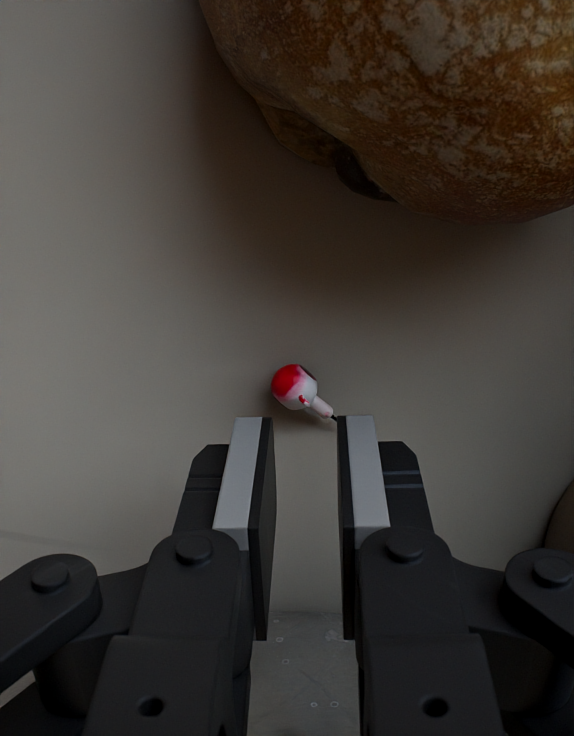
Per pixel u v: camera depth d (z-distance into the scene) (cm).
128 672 7.2
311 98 11.8
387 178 13.3
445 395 17.7
